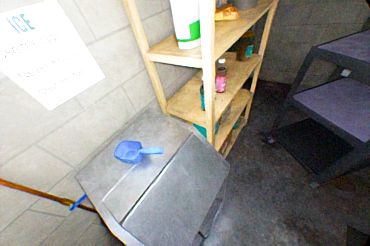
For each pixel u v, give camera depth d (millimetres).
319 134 1365
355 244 980
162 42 754
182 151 620
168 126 729
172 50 639
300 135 1395
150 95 862
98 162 658
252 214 1198
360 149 806
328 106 1007
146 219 497
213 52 491
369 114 907
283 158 1463
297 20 1715
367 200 1123
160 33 761
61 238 716
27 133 475
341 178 1255
